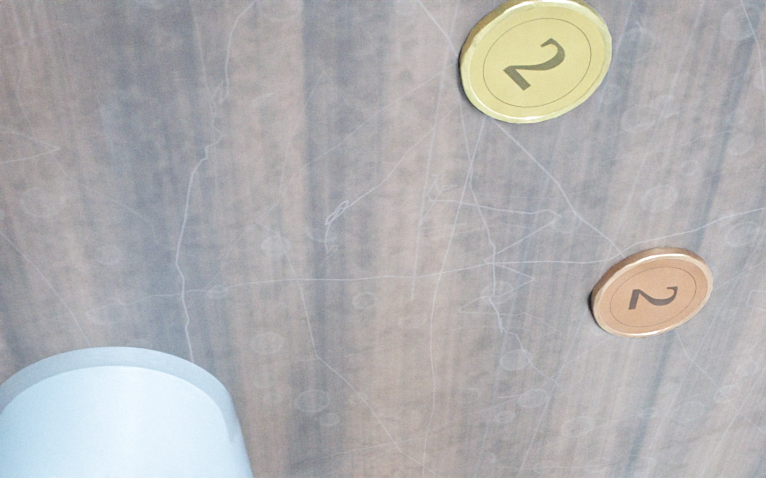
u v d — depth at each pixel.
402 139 0.215
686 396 0.290
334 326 0.251
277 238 0.229
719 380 0.287
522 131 0.218
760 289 0.263
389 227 0.232
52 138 0.202
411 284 0.245
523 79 0.206
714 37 0.208
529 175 0.227
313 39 0.196
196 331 0.246
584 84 0.209
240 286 0.238
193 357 0.251
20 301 0.231
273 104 0.205
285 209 0.224
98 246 0.223
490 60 0.202
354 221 0.229
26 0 0.181
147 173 0.212
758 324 0.273
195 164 0.212
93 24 0.187
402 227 0.232
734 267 0.256
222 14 0.189
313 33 0.195
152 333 0.244
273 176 0.217
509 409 0.283
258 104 0.204
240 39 0.193
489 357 0.267
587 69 0.207
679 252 0.248
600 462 0.306
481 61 0.202
